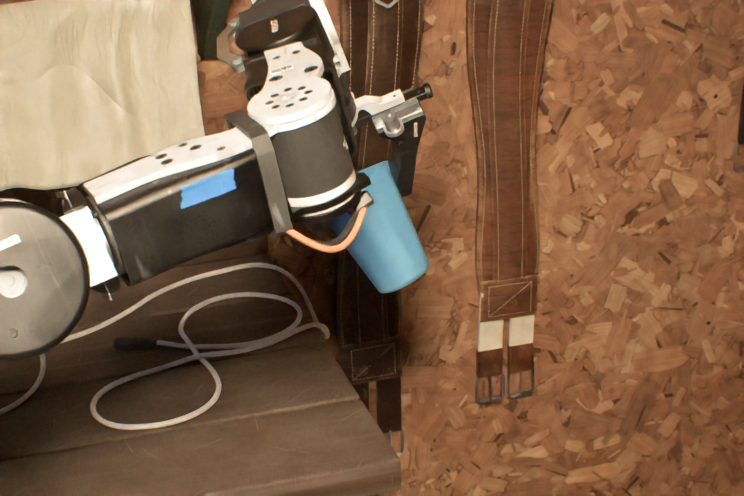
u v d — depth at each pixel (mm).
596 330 2231
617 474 2316
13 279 1213
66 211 1221
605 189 2165
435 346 2178
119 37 1755
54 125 1764
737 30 2138
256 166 1244
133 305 1934
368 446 1652
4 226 1190
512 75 2025
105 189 1234
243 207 1249
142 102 1789
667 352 2271
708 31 2128
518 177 2086
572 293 2204
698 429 2326
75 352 1851
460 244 2138
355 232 1302
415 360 2177
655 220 2199
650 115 2146
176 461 1642
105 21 1747
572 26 2078
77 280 1203
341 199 1284
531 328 2192
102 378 1800
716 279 2253
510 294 2154
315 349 1834
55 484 1615
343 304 2098
